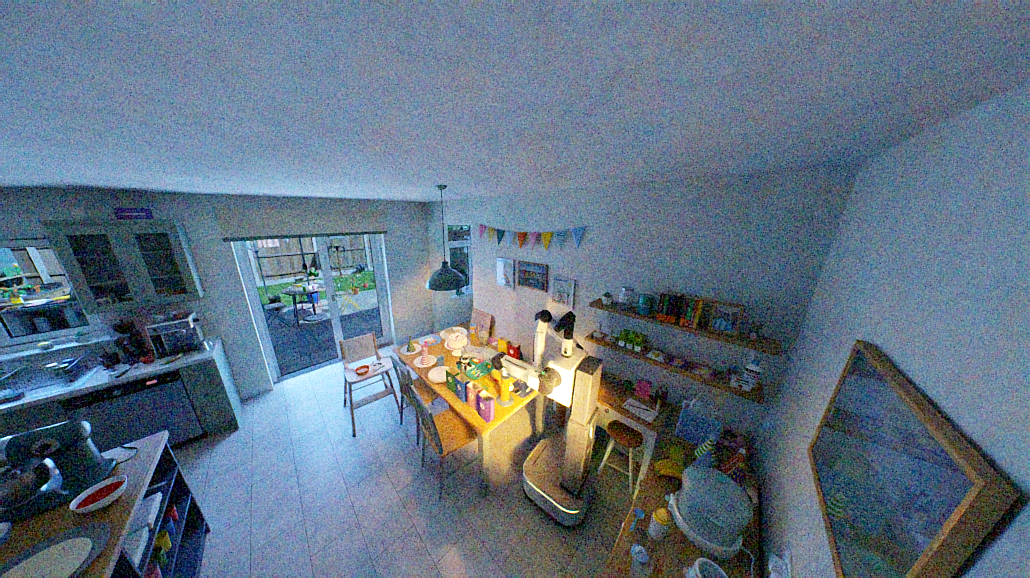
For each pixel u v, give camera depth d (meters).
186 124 0.674
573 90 0.518
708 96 0.533
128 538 1.110
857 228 0.984
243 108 0.585
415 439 2.445
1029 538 0.286
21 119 0.615
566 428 2.278
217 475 2.061
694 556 0.969
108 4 0.294
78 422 1.102
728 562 0.948
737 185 1.431
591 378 1.448
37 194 1.835
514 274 2.913
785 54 0.391
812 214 1.248
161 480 1.416
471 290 5.404
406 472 2.117
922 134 0.716
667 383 1.915
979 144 0.509
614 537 1.665
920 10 0.301
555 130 0.760
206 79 0.460
